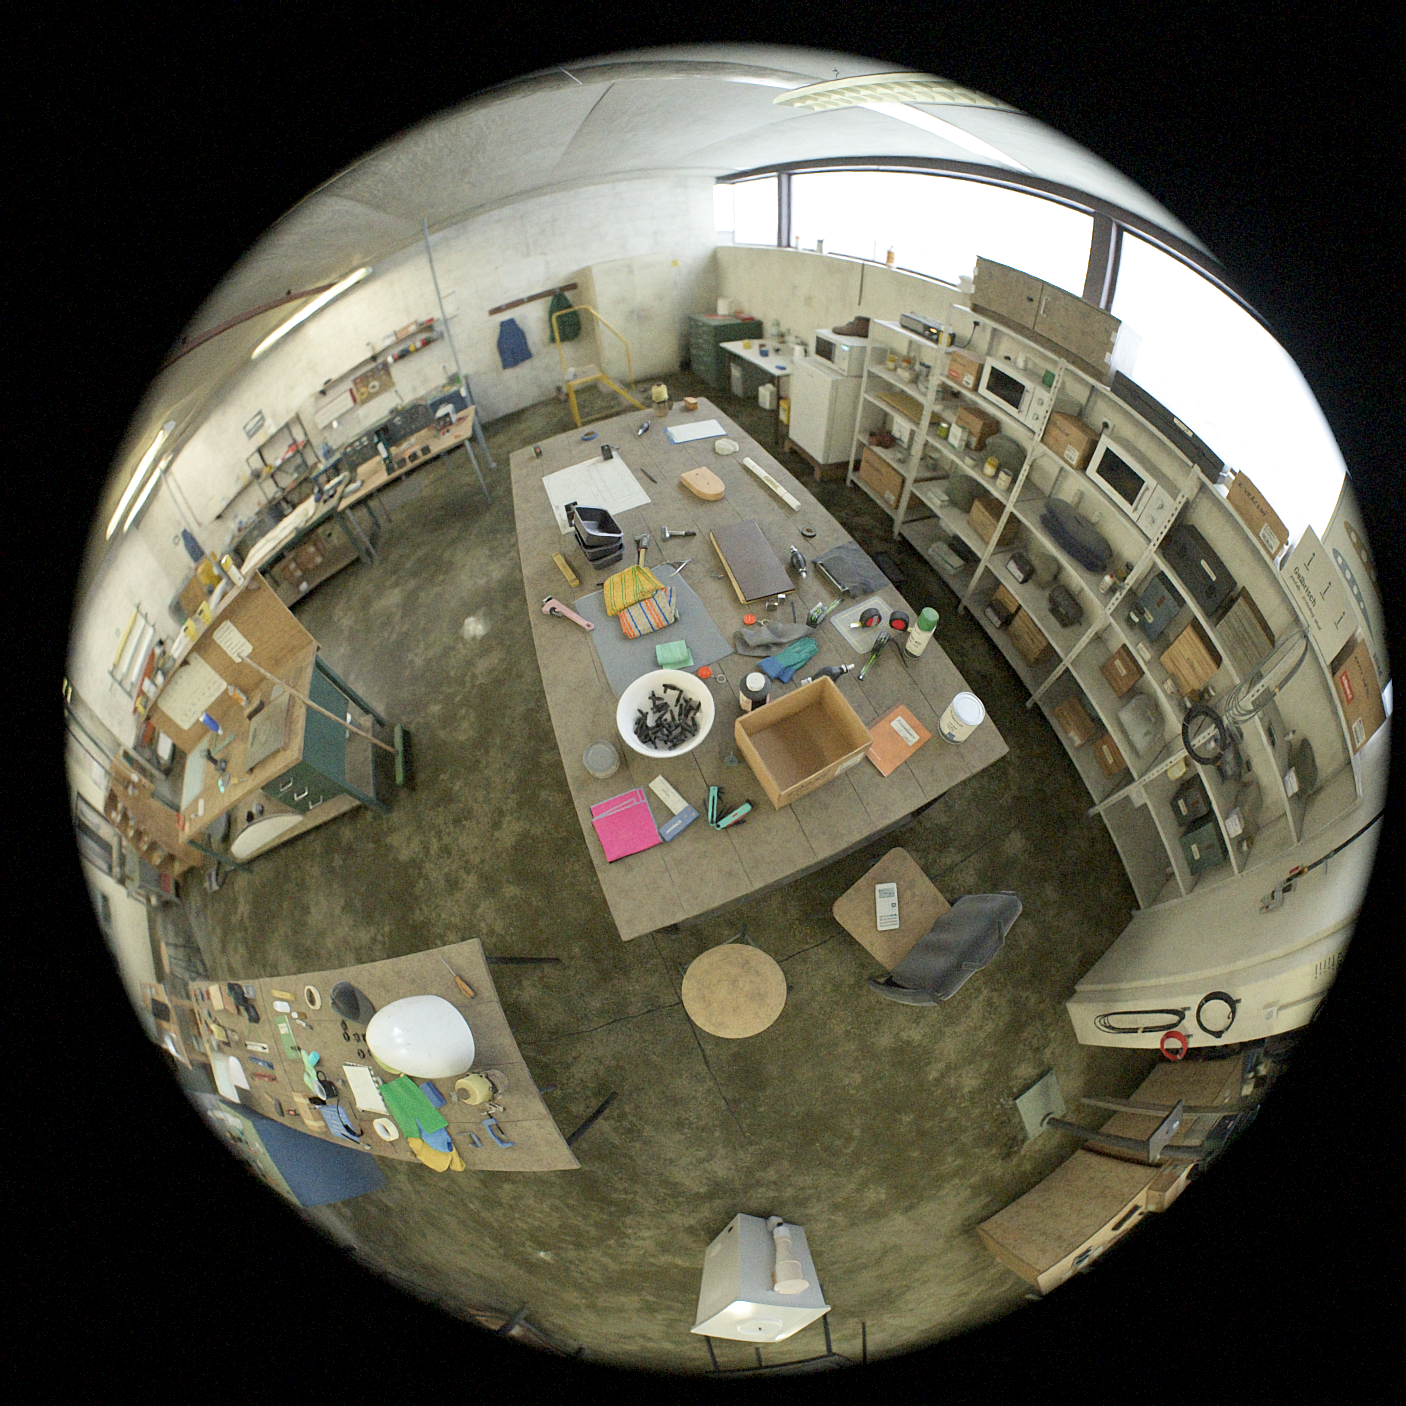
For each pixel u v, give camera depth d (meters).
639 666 1.466
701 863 1.170
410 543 3.360
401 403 3.637
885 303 2.273
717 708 1.389
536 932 1.879
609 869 1.162
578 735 1.354
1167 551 1.148
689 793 1.264
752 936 1.886
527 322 3.638
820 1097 1.476
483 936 1.850
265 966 1.473
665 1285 0.726
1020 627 2.371
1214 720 1.022
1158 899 1.584
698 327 4.005
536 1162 0.764
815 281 2.717
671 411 2.393
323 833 2.047
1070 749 2.127
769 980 1.265
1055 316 0.994
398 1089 0.812
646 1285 0.713
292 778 1.487
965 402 2.205
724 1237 0.943
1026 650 2.376
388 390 3.362
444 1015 0.942
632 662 1.474
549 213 2.311
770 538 1.752
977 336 1.804
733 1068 1.574
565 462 2.139
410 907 1.886
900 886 1.550
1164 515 1.074
